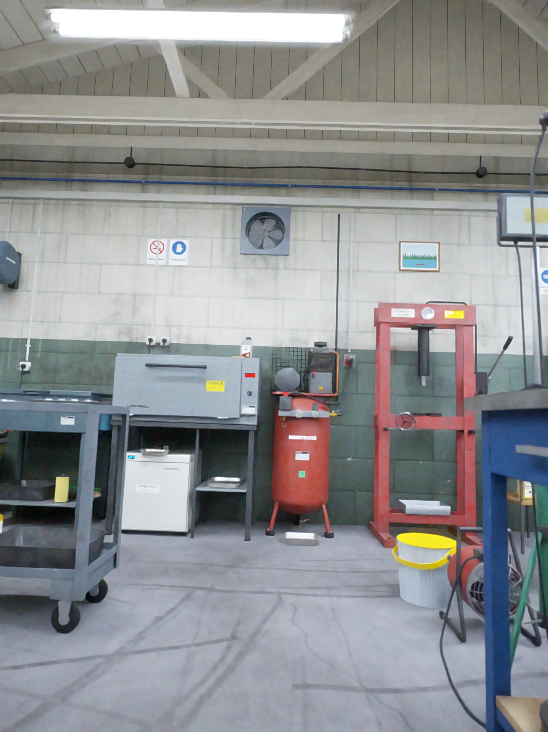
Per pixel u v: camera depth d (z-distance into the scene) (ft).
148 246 12.536
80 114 11.595
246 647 5.245
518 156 12.705
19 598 6.378
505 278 12.293
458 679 4.742
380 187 12.475
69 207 12.711
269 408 12.001
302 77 11.728
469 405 3.687
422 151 12.765
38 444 11.992
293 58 13.284
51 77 13.160
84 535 5.400
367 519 11.648
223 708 4.134
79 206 12.710
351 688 4.514
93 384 12.147
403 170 12.670
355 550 9.348
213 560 8.368
